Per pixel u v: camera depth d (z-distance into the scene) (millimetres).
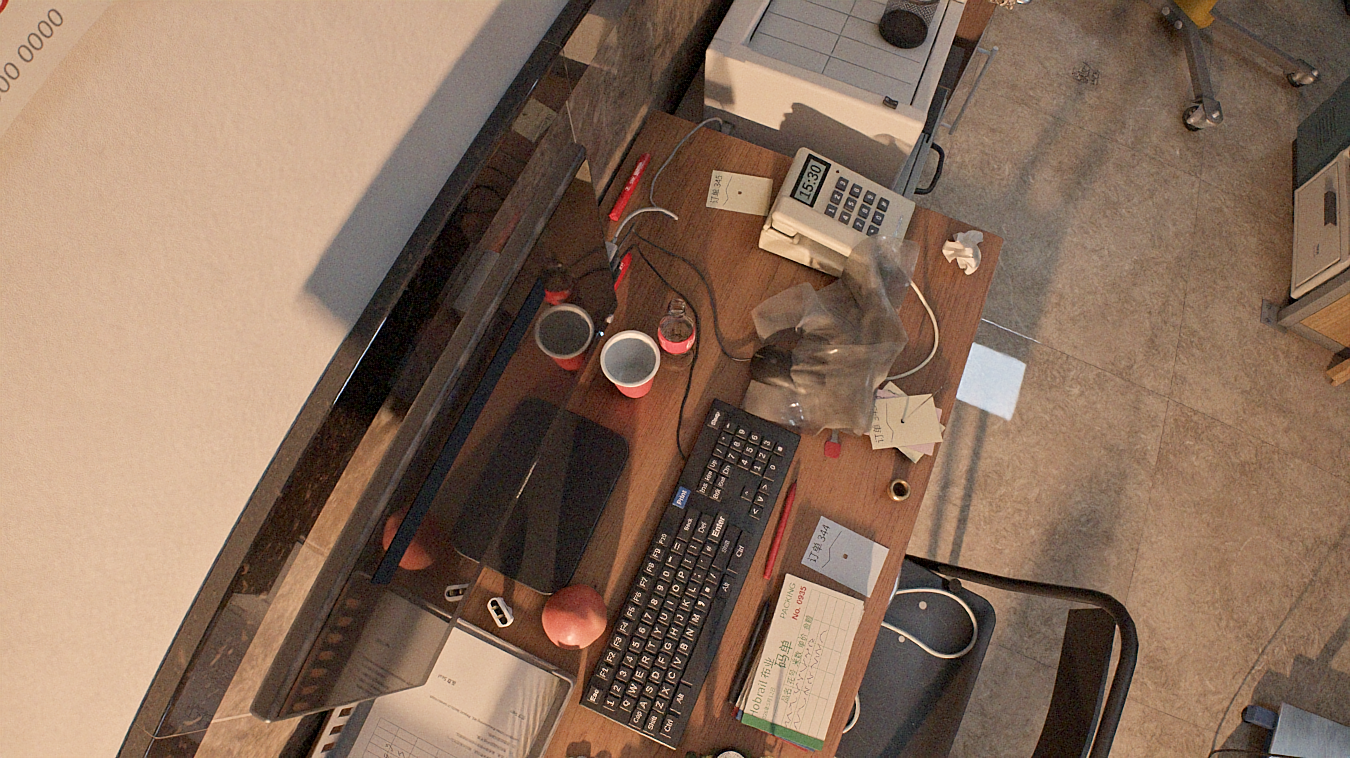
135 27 331
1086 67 2113
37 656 407
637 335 901
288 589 670
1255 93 2097
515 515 909
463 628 868
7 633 377
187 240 427
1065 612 1573
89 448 408
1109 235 1906
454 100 654
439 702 837
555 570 885
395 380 702
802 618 853
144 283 407
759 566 894
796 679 829
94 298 375
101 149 343
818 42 1086
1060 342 1798
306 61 461
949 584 1149
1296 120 2064
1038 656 1542
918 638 1138
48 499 387
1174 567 1600
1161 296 1842
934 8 1010
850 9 1111
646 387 928
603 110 964
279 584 634
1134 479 1674
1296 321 1760
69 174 330
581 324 797
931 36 1091
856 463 937
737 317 1010
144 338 422
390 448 521
